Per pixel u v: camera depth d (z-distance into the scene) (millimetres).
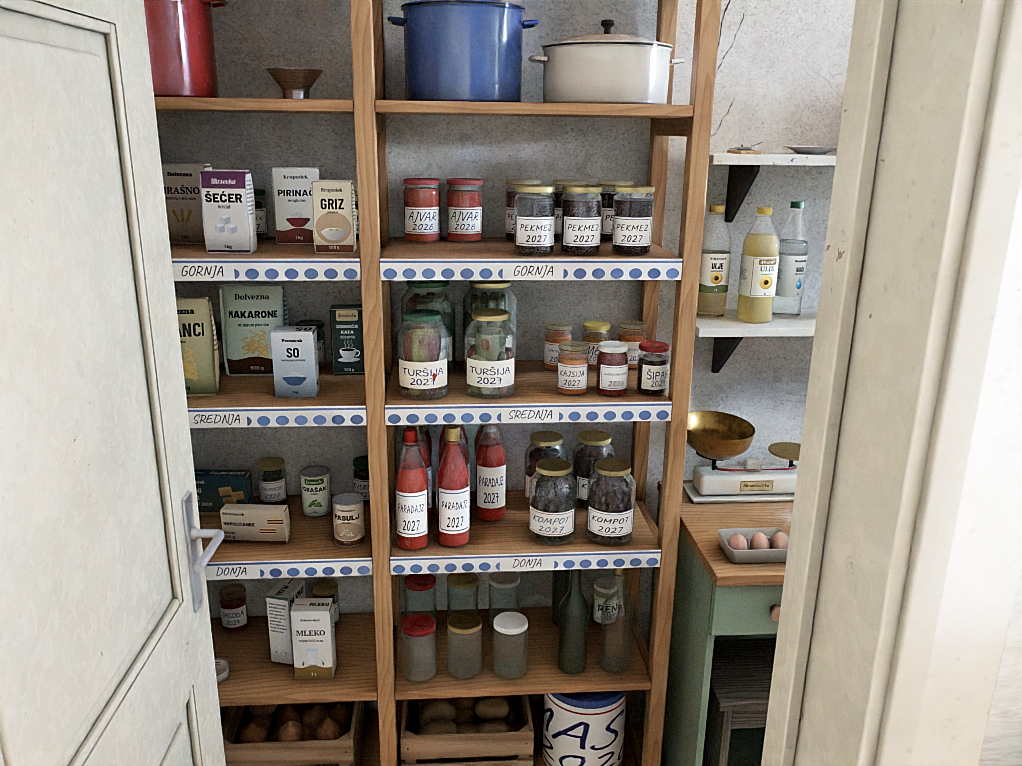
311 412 1807
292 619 2025
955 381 502
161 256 1360
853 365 594
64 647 1042
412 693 2040
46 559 998
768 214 1979
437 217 1957
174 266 1694
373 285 1737
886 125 547
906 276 525
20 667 940
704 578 1924
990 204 471
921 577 541
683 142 2073
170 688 1398
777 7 1996
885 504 553
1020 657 580
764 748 769
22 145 946
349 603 2380
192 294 2088
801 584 657
